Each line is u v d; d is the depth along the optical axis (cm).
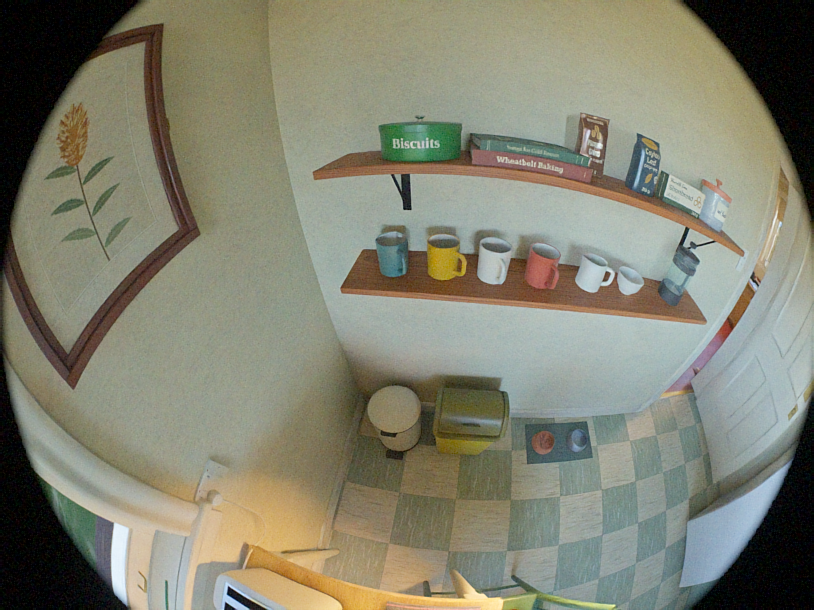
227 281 47.5
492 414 96.9
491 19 28.0
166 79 15.3
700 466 72.3
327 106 48.9
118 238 18.8
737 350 72.7
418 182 61.4
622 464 102.2
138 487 16.9
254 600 18.7
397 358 116.0
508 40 31.4
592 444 117.8
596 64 28.3
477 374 115.3
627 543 62.1
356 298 93.9
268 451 61.3
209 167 35.5
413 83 43.5
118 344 20.9
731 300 51.4
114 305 19.0
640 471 94.1
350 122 51.9
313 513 83.9
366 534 94.8
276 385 67.9
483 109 45.5
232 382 49.7
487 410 97.8
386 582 74.1
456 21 30.1
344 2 26.9
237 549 36.7
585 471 106.5
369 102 47.8
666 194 36.0
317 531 84.7
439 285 63.0
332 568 78.3
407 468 122.7
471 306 87.6
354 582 73.1
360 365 125.8
